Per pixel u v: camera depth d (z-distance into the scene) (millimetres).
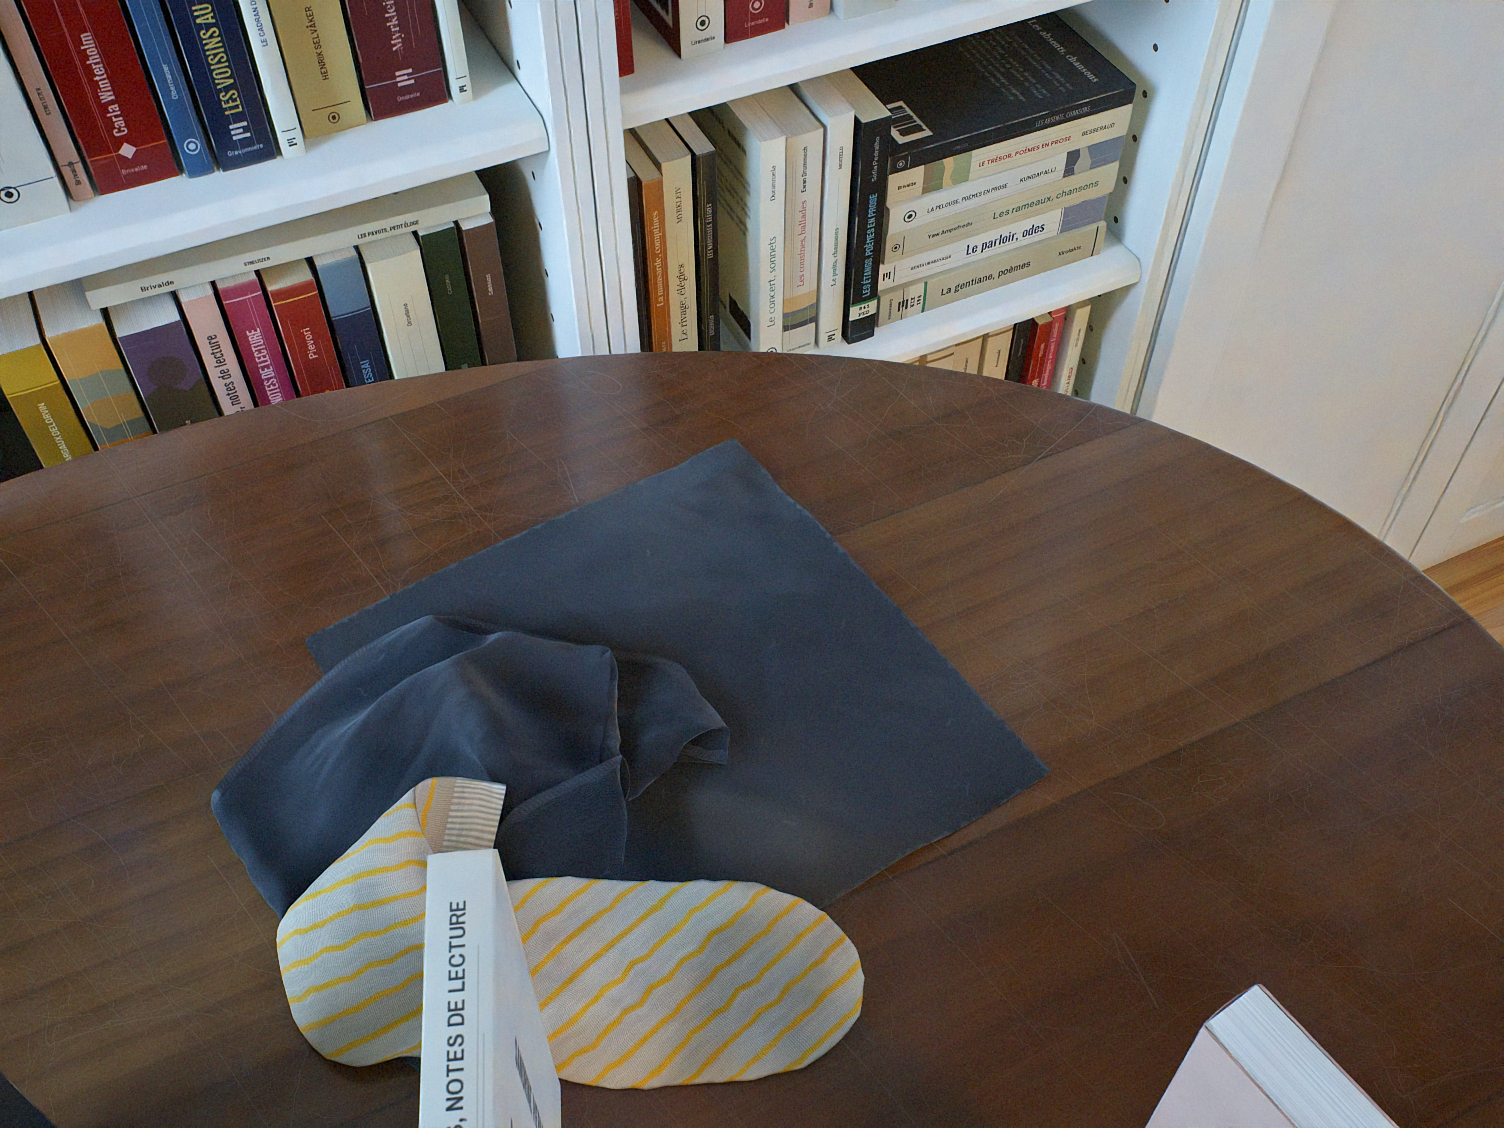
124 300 721
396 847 484
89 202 674
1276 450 1220
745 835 533
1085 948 509
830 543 621
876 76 913
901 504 639
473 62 748
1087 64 922
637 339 833
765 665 583
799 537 624
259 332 761
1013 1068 482
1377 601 606
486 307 815
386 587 610
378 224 754
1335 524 632
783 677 579
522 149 719
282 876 518
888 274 932
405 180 703
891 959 506
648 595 606
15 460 970
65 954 508
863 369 694
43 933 513
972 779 550
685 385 687
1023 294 978
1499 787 550
